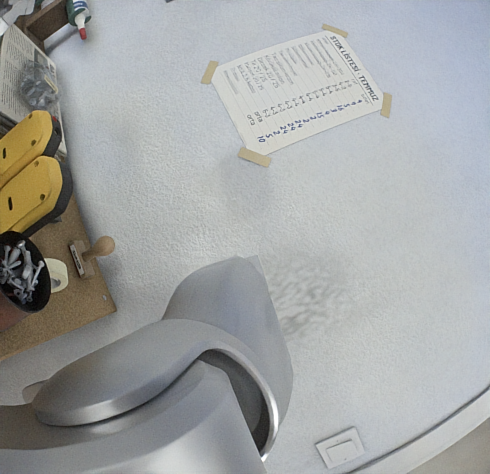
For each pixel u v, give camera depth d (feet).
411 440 1.660
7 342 0.798
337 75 1.709
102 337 1.786
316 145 1.720
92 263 1.676
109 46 1.808
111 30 1.811
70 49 1.832
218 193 1.750
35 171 0.817
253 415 0.305
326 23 1.718
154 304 1.767
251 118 1.737
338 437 1.666
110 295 1.728
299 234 1.723
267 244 1.732
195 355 0.236
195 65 1.766
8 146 0.841
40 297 0.895
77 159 1.807
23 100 1.213
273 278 1.729
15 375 1.839
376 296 1.693
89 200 1.797
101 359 0.184
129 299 1.776
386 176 1.694
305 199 1.722
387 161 1.694
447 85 1.664
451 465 5.229
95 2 1.830
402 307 1.682
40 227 0.898
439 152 1.672
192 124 1.762
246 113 1.739
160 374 0.179
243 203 1.741
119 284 1.780
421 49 1.675
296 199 1.725
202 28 1.767
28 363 1.828
